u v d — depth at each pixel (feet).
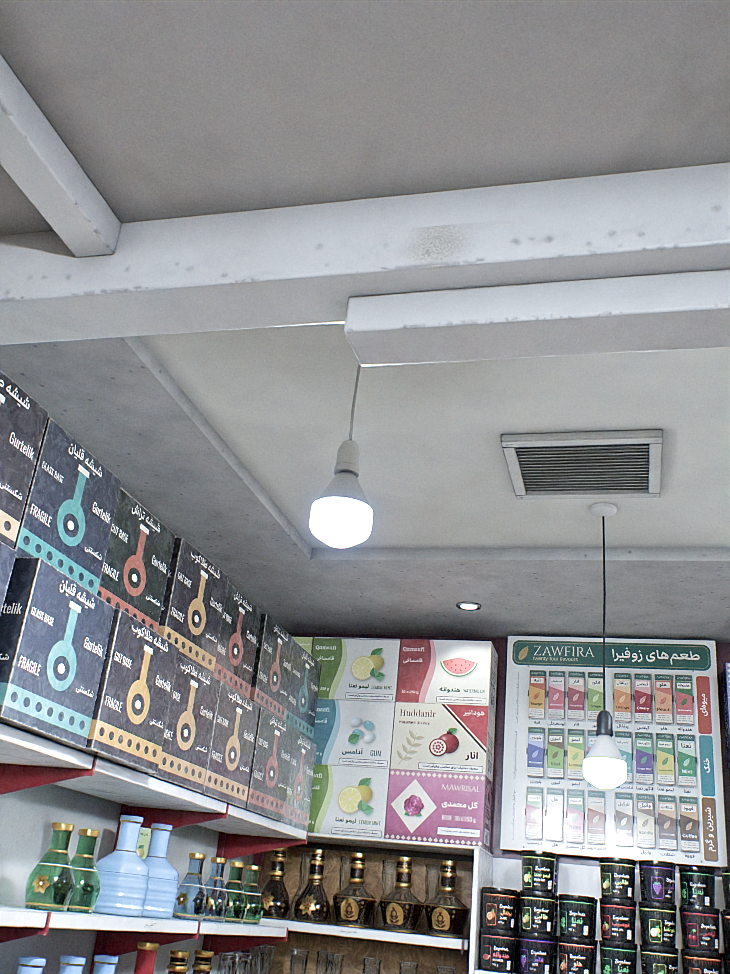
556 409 7.141
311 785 10.948
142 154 2.949
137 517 7.396
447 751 10.965
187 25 2.499
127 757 6.712
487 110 2.660
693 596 10.177
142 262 3.162
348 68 2.575
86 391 7.316
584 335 2.881
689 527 8.874
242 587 11.408
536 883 9.950
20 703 5.584
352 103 2.684
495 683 11.659
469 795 10.700
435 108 2.672
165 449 8.122
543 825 10.970
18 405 5.856
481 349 3.003
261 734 9.368
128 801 8.443
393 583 10.739
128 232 3.238
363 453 8.126
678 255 2.710
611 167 2.810
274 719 9.697
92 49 2.600
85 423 7.818
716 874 10.551
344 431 7.793
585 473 7.916
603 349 2.938
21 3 2.487
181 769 7.720
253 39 2.519
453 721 11.092
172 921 7.809
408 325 2.932
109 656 6.530
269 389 7.284
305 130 2.794
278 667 10.135
